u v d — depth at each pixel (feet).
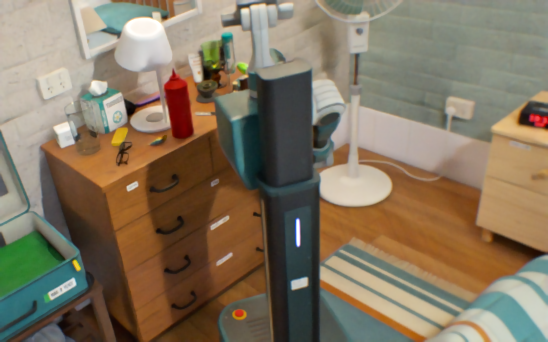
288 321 5.314
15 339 5.582
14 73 6.261
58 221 7.362
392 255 7.950
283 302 5.171
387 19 8.861
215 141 6.462
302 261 4.934
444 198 8.813
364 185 9.243
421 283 7.406
